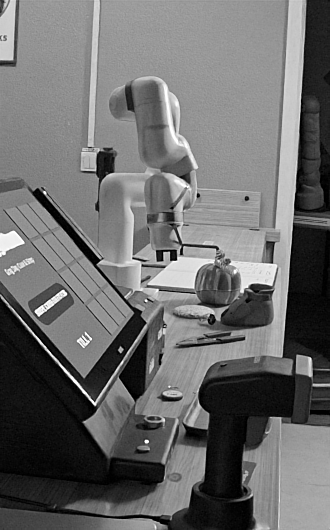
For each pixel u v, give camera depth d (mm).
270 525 792
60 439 853
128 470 871
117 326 976
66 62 3559
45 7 3535
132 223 1812
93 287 1007
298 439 3513
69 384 757
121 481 883
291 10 3356
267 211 3523
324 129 6730
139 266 1820
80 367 794
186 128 3522
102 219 1798
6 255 841
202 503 744
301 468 3192
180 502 838
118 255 1797
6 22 3564
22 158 3660
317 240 6886
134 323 1050
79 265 1023
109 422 915
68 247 1038
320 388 3799
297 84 3402
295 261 6945
